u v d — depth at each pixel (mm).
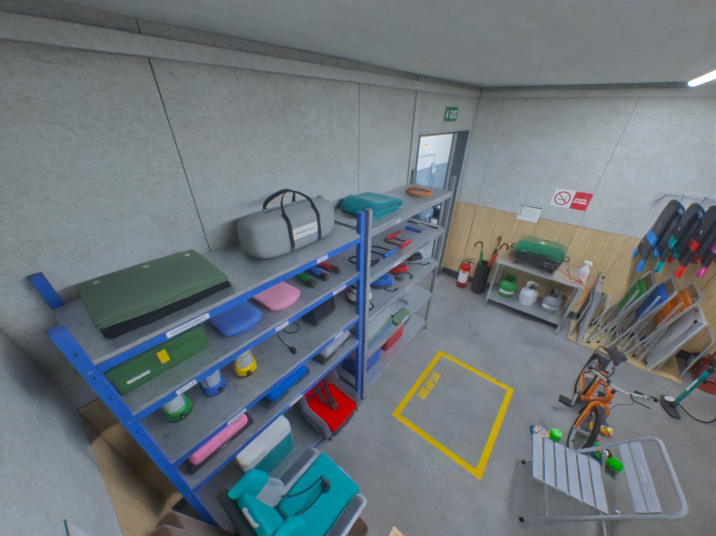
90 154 932
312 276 1671
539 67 1734
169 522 965
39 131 832
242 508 1000
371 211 1585
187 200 1214
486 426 2356
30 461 610
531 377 2800
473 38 1076
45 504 567
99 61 876
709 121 2305
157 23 948
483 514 1841
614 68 1715
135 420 927
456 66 1760
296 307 1409
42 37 761
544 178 3188
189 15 870
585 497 1553
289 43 1222
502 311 3718
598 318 3363
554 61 1522
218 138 1224
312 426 2211
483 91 3195
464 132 3418
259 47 1225
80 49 838
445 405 2518
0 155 792
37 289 921
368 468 2065
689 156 2448
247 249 1272
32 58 777
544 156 3104
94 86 886
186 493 1227
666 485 2004
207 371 1087
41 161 855
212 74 1123
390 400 2551
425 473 2043
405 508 1862
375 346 2384
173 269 1055
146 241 1148
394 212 1940
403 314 2687
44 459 671
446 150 6701
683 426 2386
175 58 994
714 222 2222
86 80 868
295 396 1652
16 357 889
